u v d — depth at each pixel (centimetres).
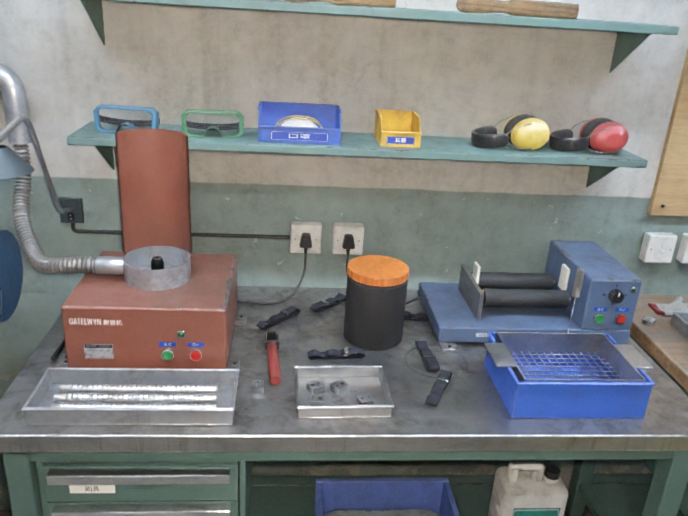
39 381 132.7
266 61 167.9
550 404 136.6
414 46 169.3
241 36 165.1
